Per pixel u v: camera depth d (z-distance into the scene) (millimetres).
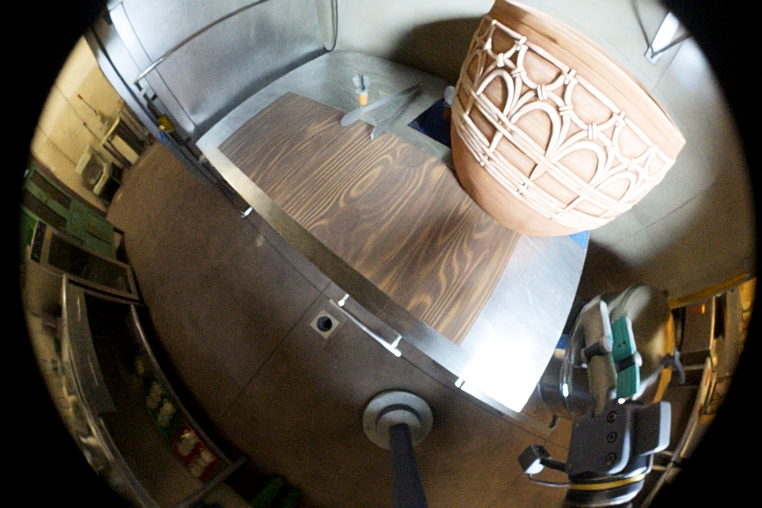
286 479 703
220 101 433
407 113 427
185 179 1417
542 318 282
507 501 606
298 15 398
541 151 165
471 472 749
